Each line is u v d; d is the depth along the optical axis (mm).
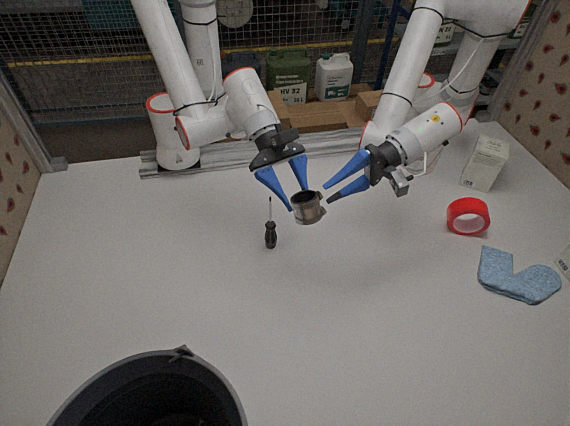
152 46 835
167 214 1152
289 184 1255
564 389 824
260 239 1091
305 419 771
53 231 1099
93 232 1099
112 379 621
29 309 929
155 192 1218
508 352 876
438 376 835
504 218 1166
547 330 916
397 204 1199
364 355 864
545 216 1175
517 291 952
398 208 1187
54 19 3243
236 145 1348
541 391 819
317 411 782
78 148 2505
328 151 1339
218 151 1350
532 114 1362
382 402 796
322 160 1345
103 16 3261
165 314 925
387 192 1237
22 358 848
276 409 783
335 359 856
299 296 965
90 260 1031
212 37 1021
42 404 784
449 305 956
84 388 595
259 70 2396
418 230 1126
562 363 862
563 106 1241
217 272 1011
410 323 920
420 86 1228
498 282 969
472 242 1098
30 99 2904
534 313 946
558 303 967
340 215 1162
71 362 843
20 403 785
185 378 655
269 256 1050
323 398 799
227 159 1294
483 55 987
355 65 2846
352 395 804
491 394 812
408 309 946
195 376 638
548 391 820
